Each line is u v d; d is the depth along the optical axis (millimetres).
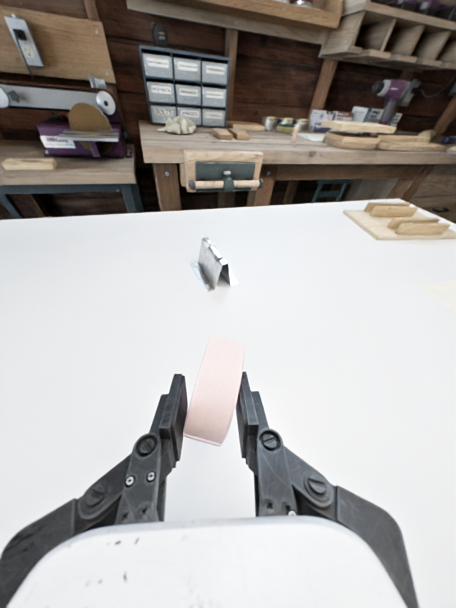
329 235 568
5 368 257
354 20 859
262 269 438
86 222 522
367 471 211
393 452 225
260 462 79
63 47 804
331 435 231
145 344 294
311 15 840
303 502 76
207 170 671
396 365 300
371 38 957
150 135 764
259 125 1066
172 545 53
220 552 52
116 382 255
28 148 882
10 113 954
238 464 208
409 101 1275
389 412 253
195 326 322
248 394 108
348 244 540
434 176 1115
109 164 810
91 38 806
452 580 167
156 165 721
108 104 771
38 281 366
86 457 203
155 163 715
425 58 1038
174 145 675
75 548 54
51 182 712
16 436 211
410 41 955
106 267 406
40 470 194
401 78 1262
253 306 361
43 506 179
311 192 1710
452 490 206
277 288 399
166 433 92
